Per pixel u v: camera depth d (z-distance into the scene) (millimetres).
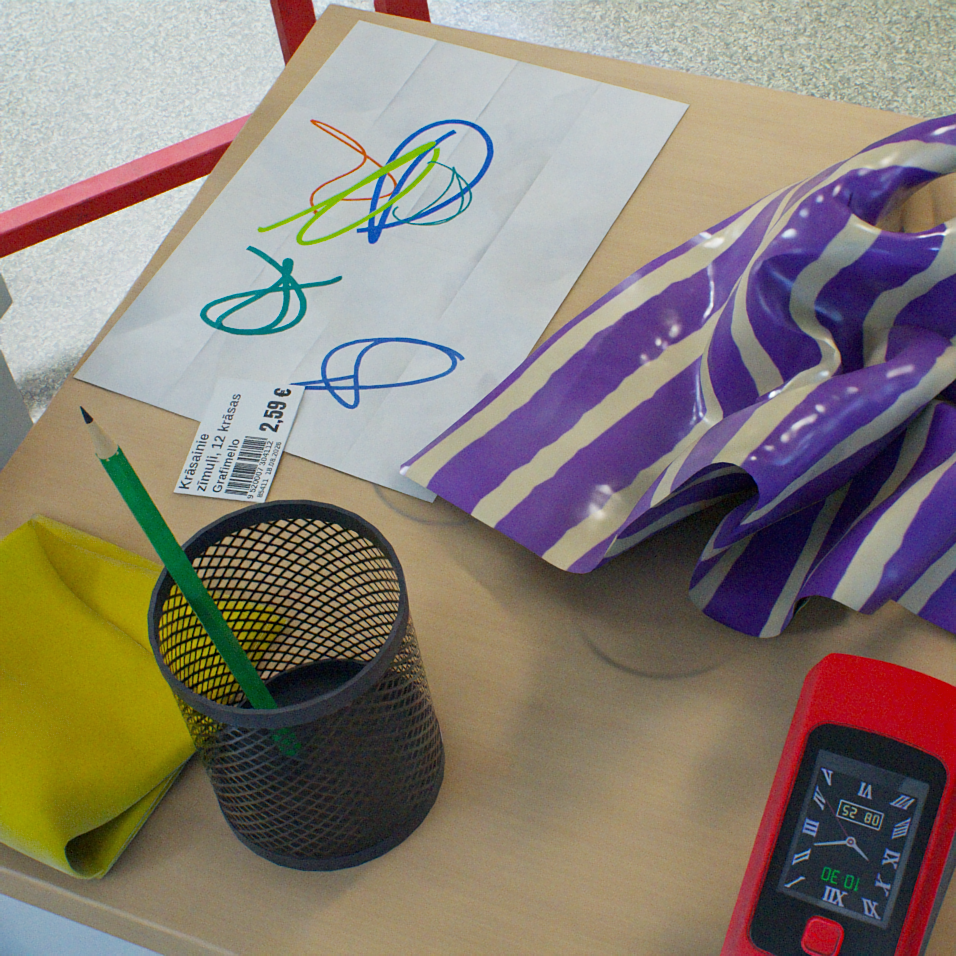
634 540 720
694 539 758
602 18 2183
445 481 774
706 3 2179
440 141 907
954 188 854
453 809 699
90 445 820
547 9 2202
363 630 715
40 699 724
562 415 793
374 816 673
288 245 877
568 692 723
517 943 666
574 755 707
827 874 629
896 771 628
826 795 633
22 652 744
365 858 689
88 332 1981
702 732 707
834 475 696
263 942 677
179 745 719
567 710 719
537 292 843
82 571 773
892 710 631
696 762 700
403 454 798
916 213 848
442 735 718
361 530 657
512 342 828
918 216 847
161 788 711
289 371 832
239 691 722
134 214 2076
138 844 705
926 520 663
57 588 761
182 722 726
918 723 628
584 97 914
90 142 2152
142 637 751
